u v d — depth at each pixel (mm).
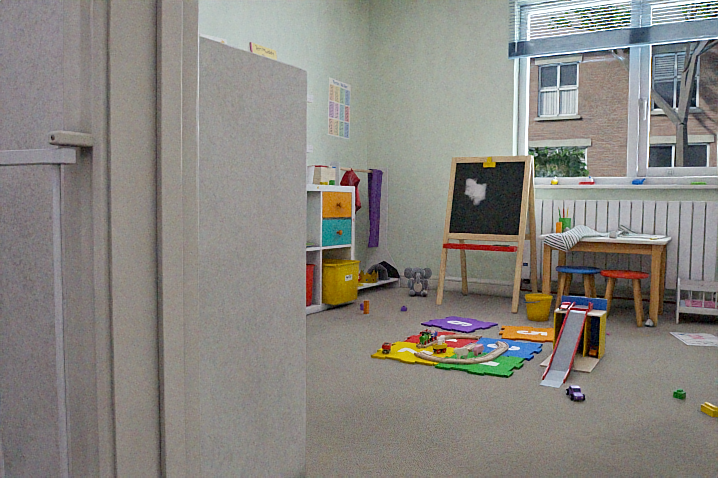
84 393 735
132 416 756
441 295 3900
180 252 799
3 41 833
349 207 3885
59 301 702
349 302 3930
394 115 4694
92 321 729
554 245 3492
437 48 4477
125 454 748
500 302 4031
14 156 708
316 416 1855
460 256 4240
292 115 1331
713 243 3514
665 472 1466
